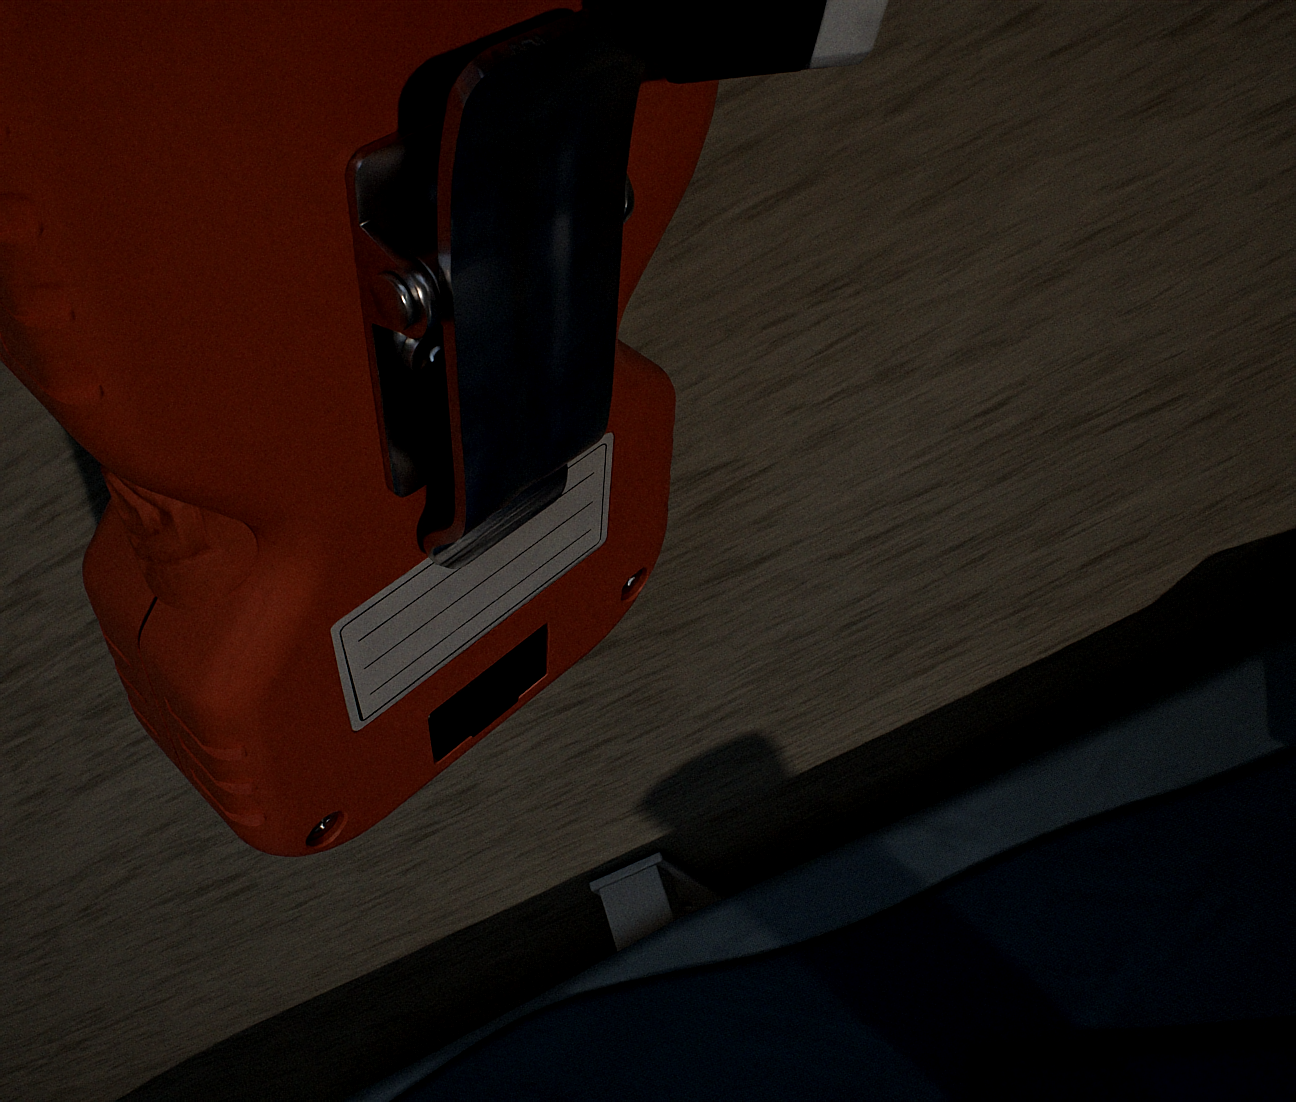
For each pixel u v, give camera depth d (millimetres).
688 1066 346
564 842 397
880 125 198
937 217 219
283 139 75
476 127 73
